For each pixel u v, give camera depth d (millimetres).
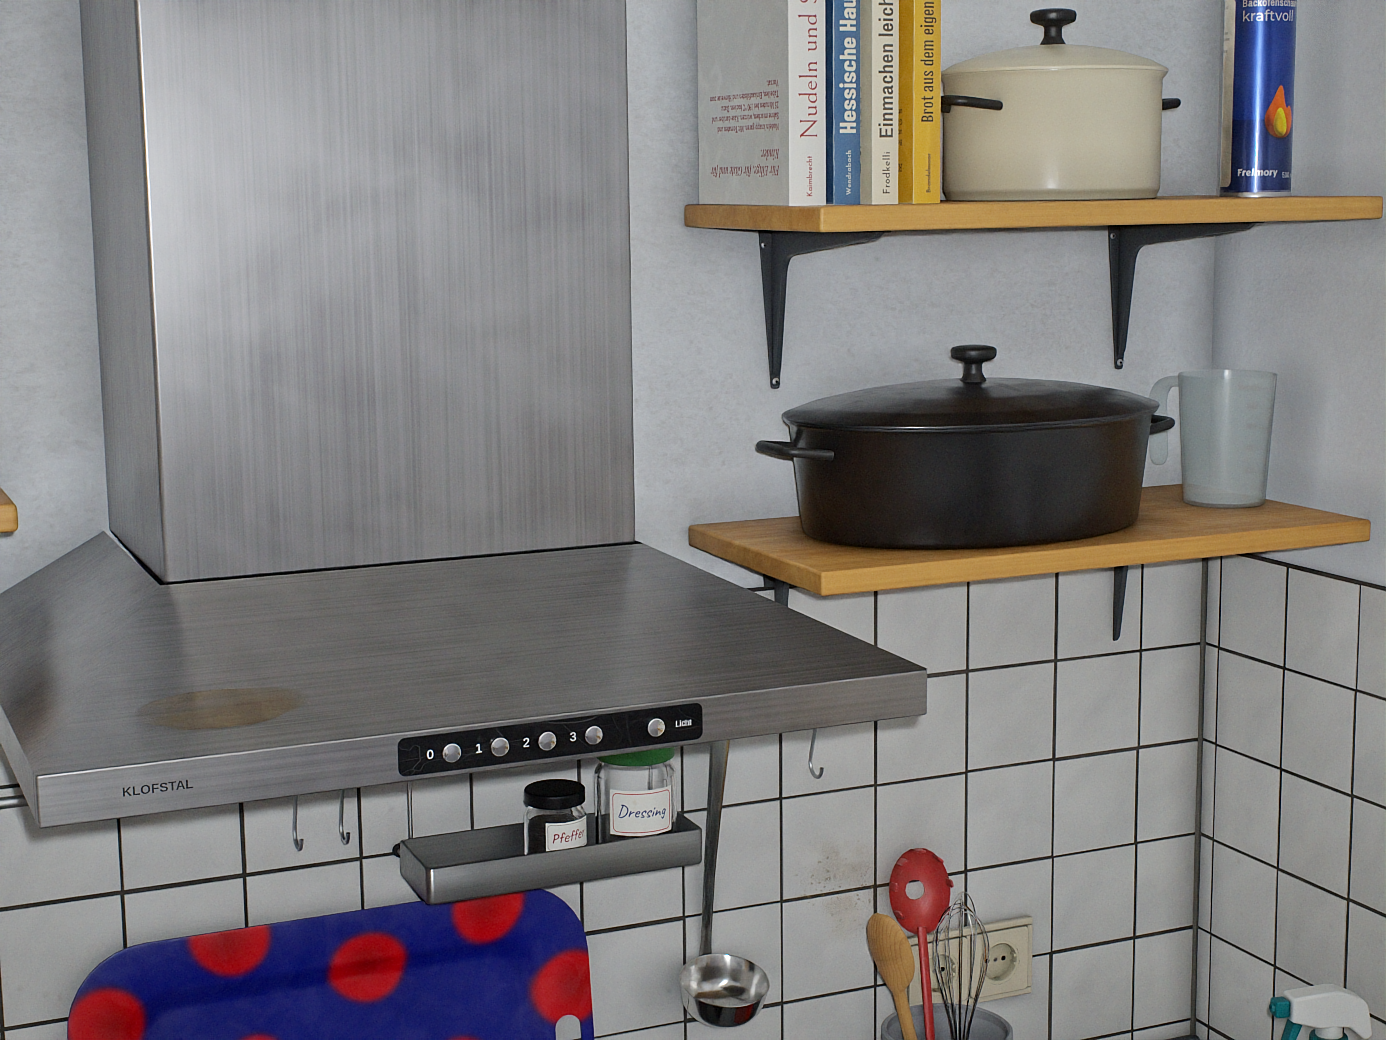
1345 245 1951
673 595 1545
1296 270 2016
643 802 1811
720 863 1989
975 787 2094
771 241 1923
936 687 2060
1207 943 2215
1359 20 1912
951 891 2100
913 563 1724
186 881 1785
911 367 2004
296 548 1522
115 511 1680
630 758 1806
